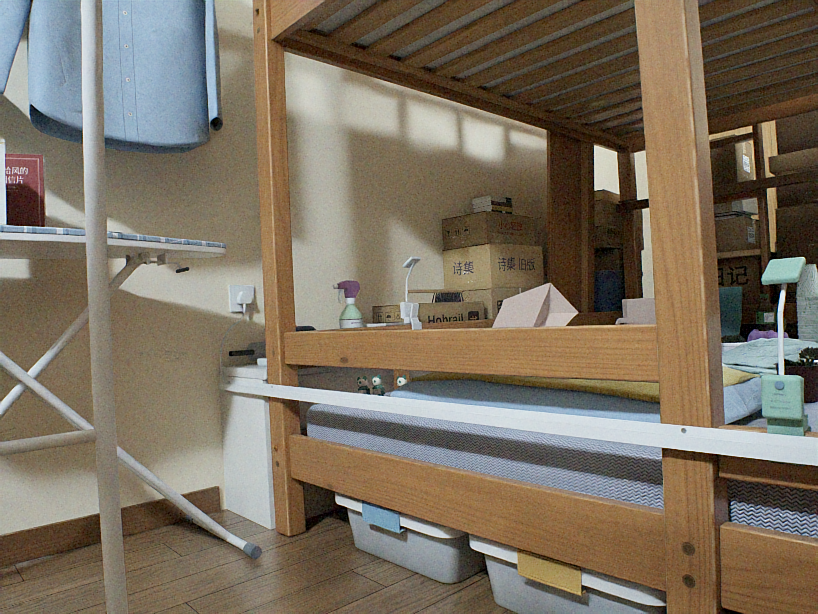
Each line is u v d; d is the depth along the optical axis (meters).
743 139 2.649
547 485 1.050
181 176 1.800
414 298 2.440
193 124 1.587
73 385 1.573
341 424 1.499
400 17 1.670
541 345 0.992
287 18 1.541
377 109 2.347
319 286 2.127
